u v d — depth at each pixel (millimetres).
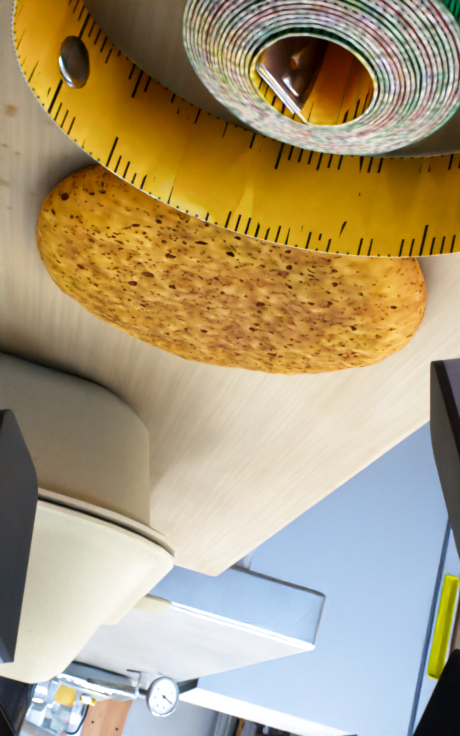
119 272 197
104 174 175
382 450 279
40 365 287
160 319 212
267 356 215
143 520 269
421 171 152
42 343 273
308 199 155
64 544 257
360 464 294
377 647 1917
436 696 113
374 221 151
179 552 488
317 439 285
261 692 1861
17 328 268
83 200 179
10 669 345
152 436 325
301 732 2202
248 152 158
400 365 224
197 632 750
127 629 858
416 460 2062
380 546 1988
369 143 122
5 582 157
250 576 682
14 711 1110
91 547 258
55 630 259
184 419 300
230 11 107
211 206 153
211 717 8204
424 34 103
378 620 1936
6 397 272
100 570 261
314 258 172
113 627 873
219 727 8115
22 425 268
